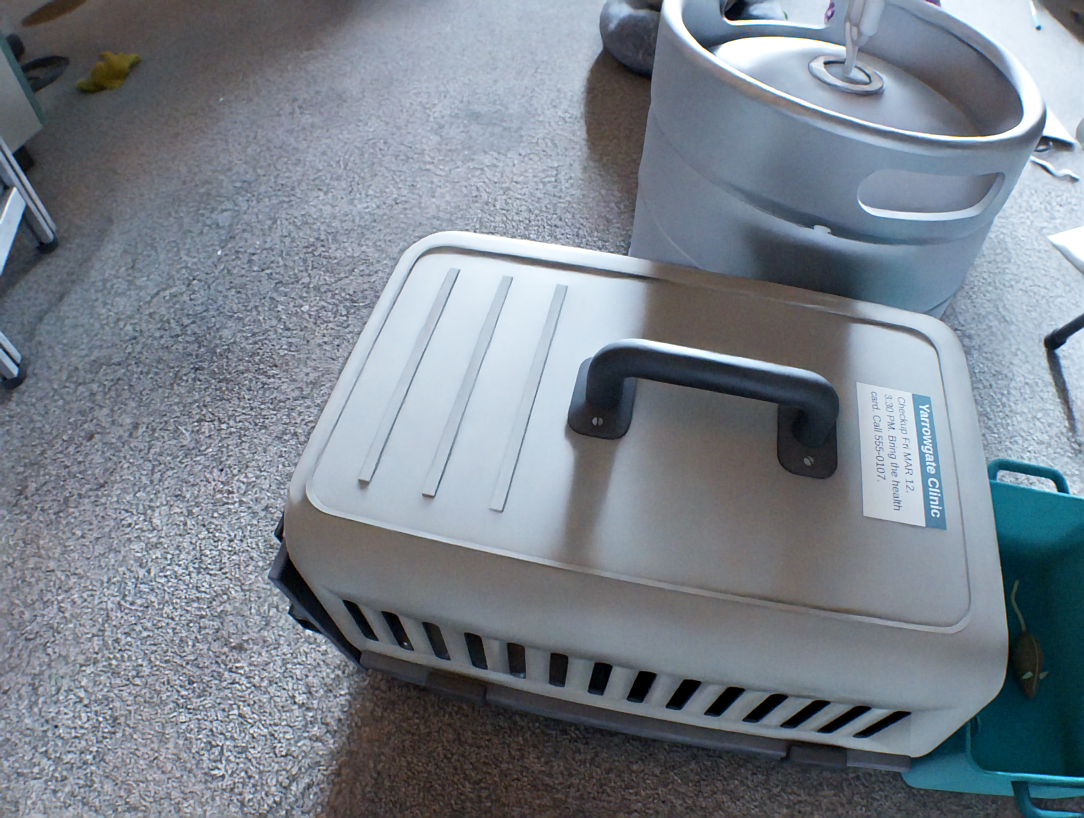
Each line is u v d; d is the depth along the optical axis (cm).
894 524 35.8
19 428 74.5
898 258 53.5
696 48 51.5
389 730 55.6
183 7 156.8
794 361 42.9
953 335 45.2
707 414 40.4
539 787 52.9
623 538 35.7
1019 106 56.4
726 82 49.2
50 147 115.8
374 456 38.5
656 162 64.0
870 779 52.0
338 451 38.9
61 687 56.0
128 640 59.4
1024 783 40.3
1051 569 60.7
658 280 47.2
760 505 36.7
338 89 121.3
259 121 115.3
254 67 129.6
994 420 74.9
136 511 68.0
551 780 53.2
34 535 65.8
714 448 39.0
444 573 34.9
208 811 50.5
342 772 53.2
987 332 83.6
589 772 53.6
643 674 54.3
